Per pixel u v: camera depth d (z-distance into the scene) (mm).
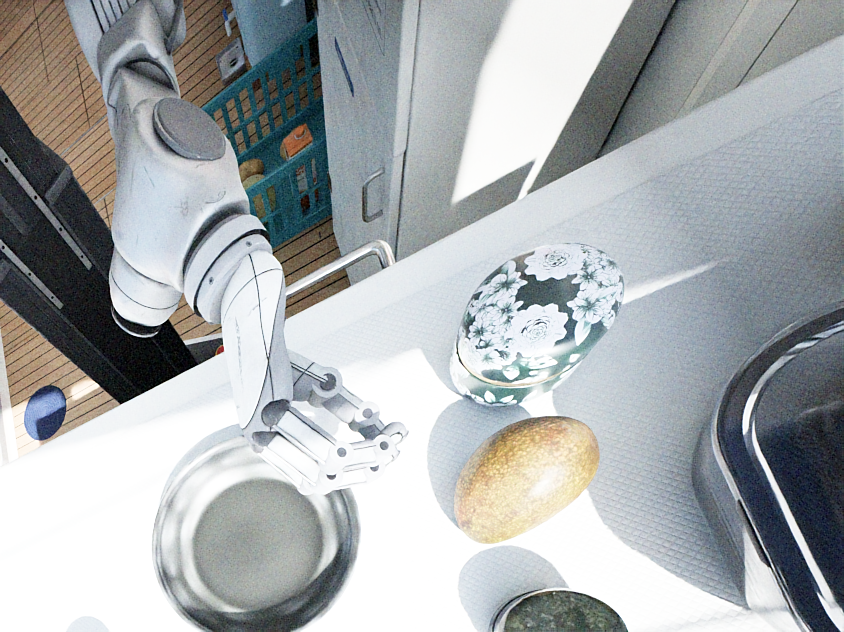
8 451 1922
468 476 303
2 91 555
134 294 335
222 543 434
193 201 258
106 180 1819
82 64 1939
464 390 331
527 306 267
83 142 1900
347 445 259
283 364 256
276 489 413
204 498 444
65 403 1814
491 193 752
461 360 313
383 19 557
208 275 270
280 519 409
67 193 679
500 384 300
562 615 275
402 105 594
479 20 521
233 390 299
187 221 264
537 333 265
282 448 282
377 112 674
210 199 256
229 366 297
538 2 516
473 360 296
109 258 798
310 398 311
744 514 215
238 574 424
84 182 1877
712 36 518
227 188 259
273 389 257
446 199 746
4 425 1943
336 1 720
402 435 267
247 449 406
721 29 507
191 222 263
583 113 651
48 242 717
